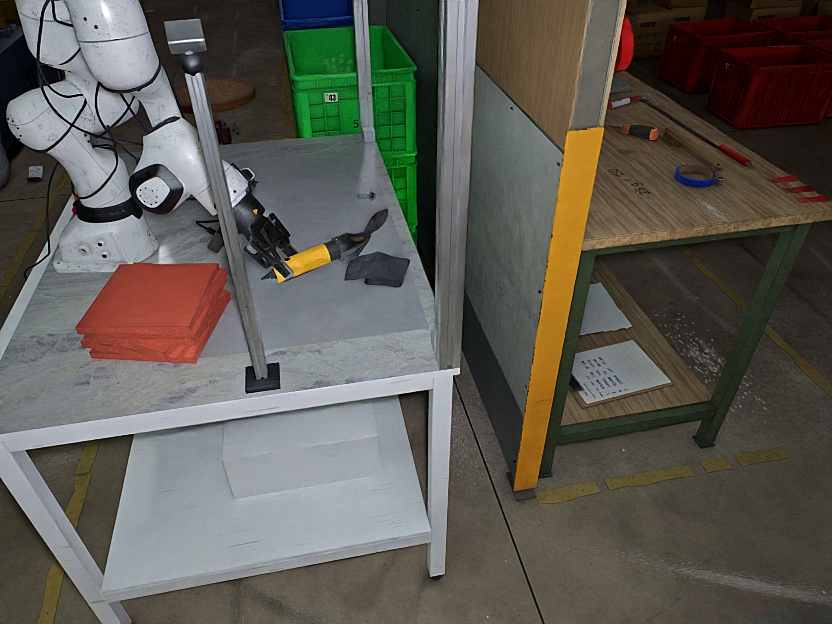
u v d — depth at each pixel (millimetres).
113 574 1353
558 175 1176
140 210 1369
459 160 862
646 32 5012
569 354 1525
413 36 2303
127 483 1543
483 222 1717
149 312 1094
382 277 1294
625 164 1562
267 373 1072
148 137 1053
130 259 1370
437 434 1224
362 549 1423
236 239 895
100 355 1126
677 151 1622
